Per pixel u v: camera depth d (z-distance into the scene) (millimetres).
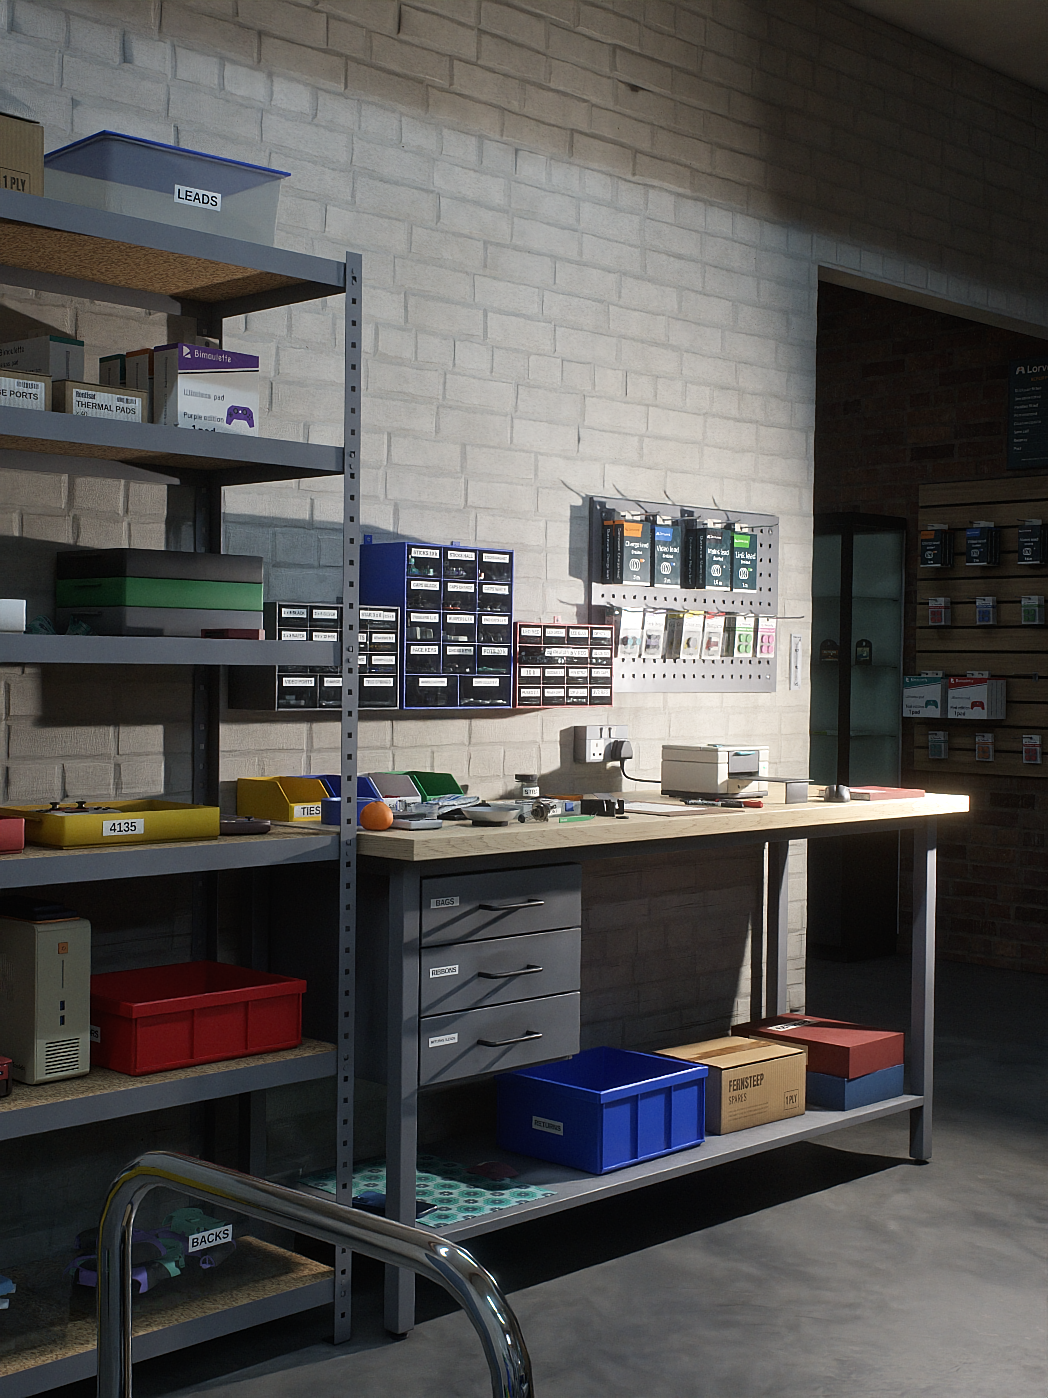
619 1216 3988
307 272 3118
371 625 3632
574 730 4266
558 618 4220
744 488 4700
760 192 4712
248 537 3593
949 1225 3962
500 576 3924
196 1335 3014
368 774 3801
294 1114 3712
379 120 3804
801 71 4819
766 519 4745
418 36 3873
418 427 3900
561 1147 3764
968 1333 3324
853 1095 4283
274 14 3607
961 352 7482
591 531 4281
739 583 4611
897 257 5161
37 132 2876
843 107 4957
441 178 3931
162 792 3467
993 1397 3037
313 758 3723
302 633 3501
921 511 7586
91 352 3337
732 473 4664
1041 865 7245
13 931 2951
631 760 4417
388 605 3719
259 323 3600
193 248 2953
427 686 3762
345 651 3193
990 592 7362
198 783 3518
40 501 3269
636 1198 4124
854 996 6692
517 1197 3533
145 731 3437
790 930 4887
